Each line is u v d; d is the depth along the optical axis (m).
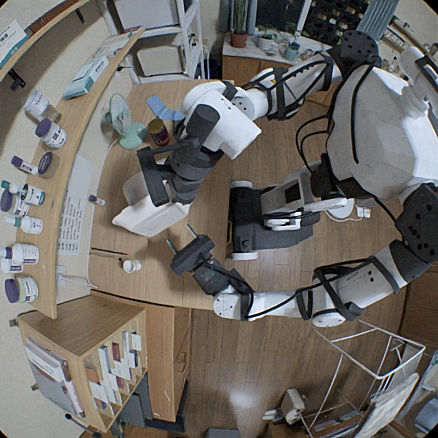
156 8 0.413
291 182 0.690
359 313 0.273
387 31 0.467
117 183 0.769
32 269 0.304
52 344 0.257
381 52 0.816
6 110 0.196
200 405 1.188
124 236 0.729
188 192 0.394
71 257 0.605
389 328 1.248
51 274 0.307
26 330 0.257
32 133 0.334
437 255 0.117
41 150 0.362
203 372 1.269
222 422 1.130
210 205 0.746
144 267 0.707
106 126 0.756
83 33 0.333
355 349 1.243
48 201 0.333
